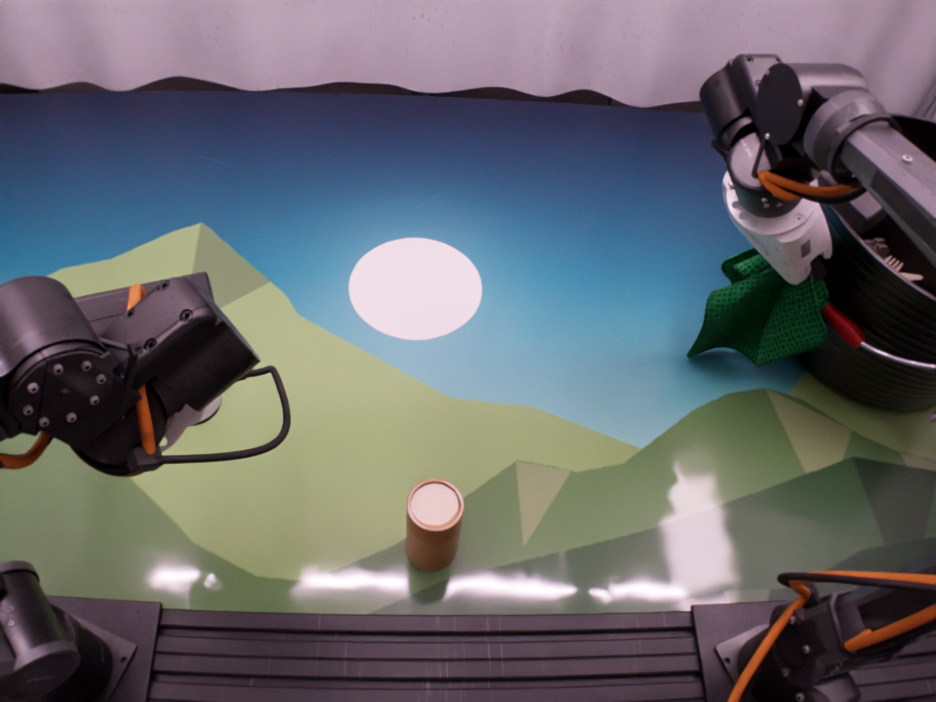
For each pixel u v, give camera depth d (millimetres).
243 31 1045
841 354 810
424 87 1146
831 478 803
